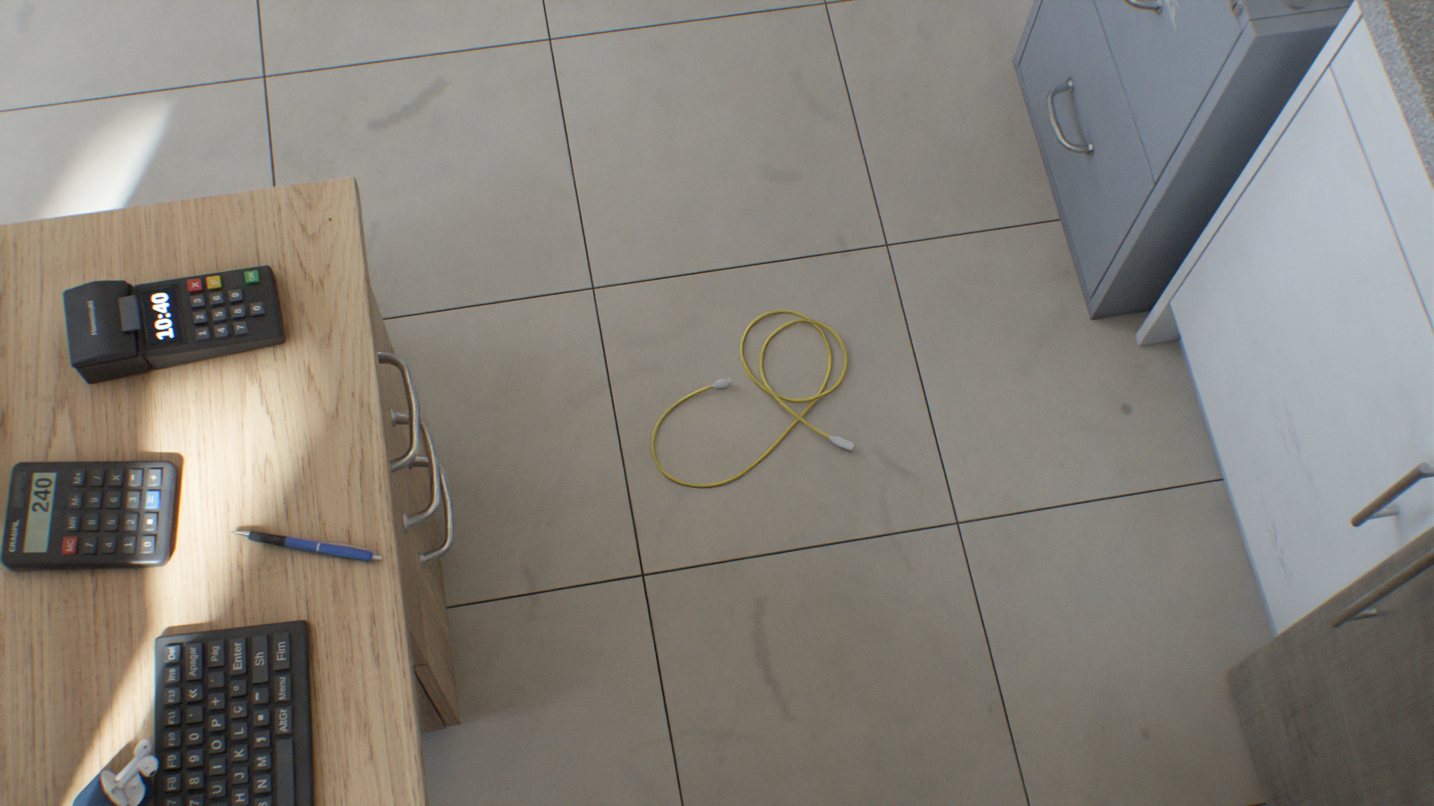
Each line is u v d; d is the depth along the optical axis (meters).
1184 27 1.917
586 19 2.578
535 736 2.132
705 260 2.416
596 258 2.411
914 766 2.133
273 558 1.459
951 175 2.488
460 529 2.239
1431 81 1.488
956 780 2.128
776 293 2.399
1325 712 1.872
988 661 2.192
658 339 2.363
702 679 2.169
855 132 2.513
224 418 1.511
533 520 2.248
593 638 2.186
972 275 2.422
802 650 2.189
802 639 2.195
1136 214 2.156
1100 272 2.324
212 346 1.511
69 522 1.446
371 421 1.514
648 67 2.547
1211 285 2.097
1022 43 2.509
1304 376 1.880
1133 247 2.189
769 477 2.285
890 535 2.258
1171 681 2.190
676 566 2.229
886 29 2.590
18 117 2.472
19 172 2.435
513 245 2.415
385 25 2.561
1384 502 1.659
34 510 1.450
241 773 1.369
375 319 1.803
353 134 2.481
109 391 1.517
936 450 2.309
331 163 2.459
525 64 2.541
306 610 1.442
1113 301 2.349
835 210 2.457
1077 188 2.365
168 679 1.398
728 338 2.367
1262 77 1.828
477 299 2.378
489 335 2.356
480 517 2.247
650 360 2.349
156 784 1.367
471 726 2.134
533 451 2.288
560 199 2.449
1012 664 2.191
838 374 2.351
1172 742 2.157
